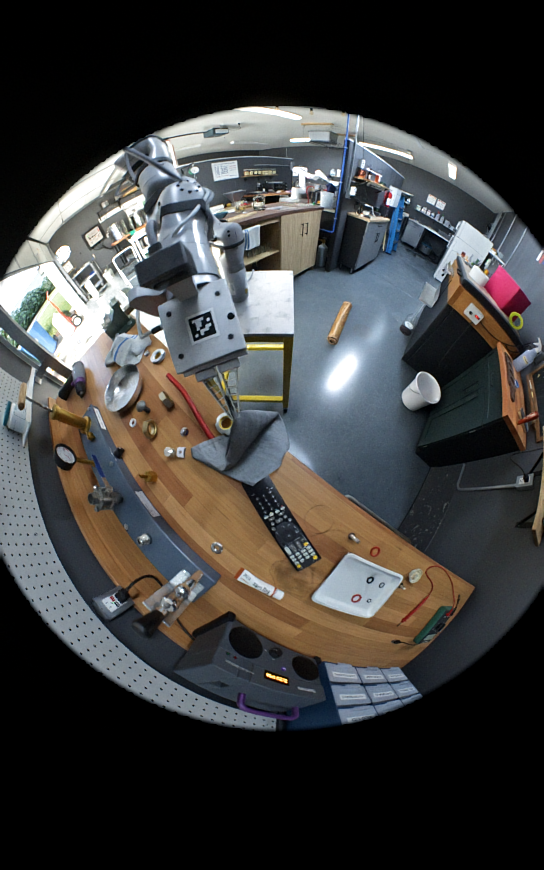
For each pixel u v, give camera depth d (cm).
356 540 28.3
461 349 91.3
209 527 32.9
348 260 179.0
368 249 166.0
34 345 25.4
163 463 36.9
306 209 102.8
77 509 28.2
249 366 147.9
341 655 19.4
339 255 180.0
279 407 136.8
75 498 30.1
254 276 70.8
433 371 128.3
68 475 32.7
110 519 31.5
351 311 170.0
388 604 25.1
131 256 246.3
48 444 30.3
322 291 180.3
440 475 102.1
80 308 219.2
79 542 21.7
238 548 31.6
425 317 131.8
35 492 15.5
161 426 39.5
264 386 142.1
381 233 152.7
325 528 32.9
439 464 107.5
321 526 33.0
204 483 35.7
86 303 231.1
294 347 153.5
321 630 23.9
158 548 27.3
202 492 35.1
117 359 44.0
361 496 116.5
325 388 141.4
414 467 121.2
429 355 120.8
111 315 43.8
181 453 36.8
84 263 162.3
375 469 122.0
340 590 27.7
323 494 35.1
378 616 24.0
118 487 30.9
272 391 140.8
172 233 11.9
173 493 34.9
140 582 26.4
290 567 30.3
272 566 30.4
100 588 16.3
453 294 67.5
